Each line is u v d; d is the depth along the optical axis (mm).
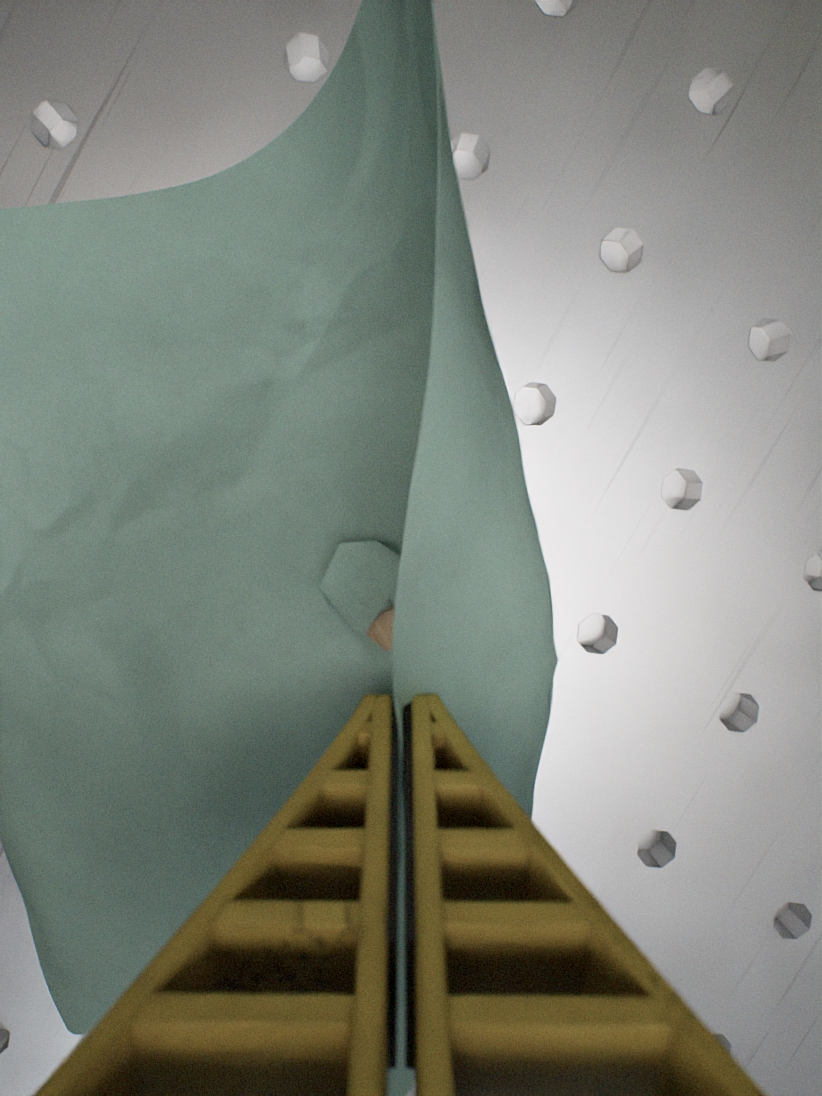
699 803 248
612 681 242
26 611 173
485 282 228
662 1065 72
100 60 217
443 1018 70
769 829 250
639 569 239
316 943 81
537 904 82
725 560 240
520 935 80
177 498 166
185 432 173
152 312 187
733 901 252
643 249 229
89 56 216
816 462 238
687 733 245
